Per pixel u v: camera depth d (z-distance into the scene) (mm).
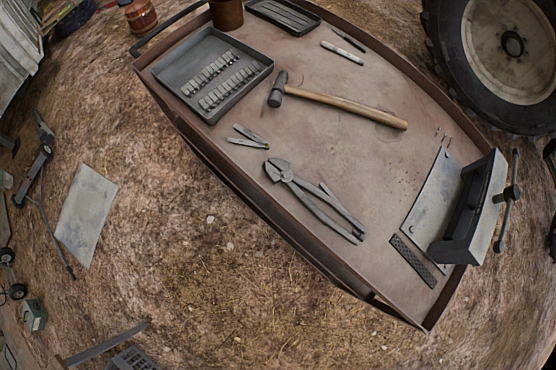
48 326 932
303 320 1069
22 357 693
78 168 1320
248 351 1014
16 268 1050
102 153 1368
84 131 1431
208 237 1209
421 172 458
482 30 834
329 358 986
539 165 1323
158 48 545
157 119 1433
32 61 1132
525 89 768
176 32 551
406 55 1631
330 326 1053
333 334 1036
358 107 477
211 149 847
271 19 581
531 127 798
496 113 1079
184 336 1033
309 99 512
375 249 412
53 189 1288
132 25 1551
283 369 972
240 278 1144
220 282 1136
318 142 479
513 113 924
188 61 551
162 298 1099
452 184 440
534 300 840
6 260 942
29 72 1146
